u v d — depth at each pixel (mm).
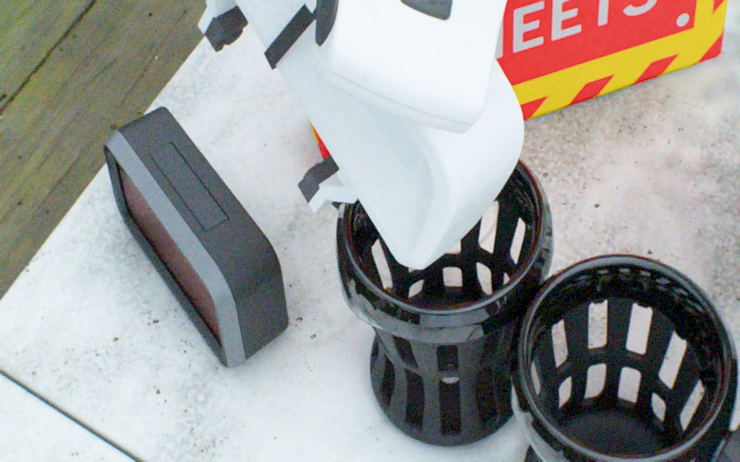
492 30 521
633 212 798
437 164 565
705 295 631
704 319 630
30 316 784
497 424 711
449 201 571
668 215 795
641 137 830
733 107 839
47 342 773
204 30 675
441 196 573
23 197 1848
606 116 841
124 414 743
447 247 616
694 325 640
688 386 656
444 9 512
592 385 734
